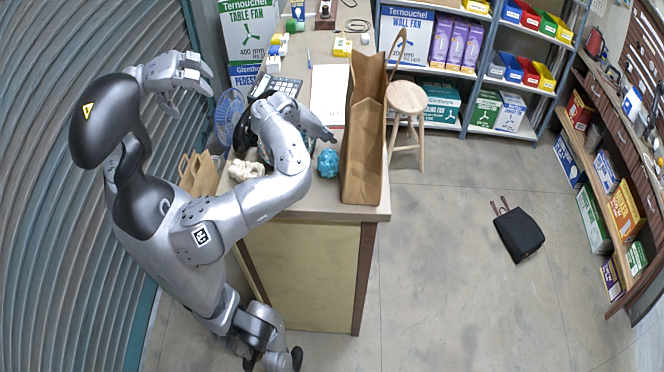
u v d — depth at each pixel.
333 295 1.054
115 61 1.041
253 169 0.724
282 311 1.206
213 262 0.424
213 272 0.539
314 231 0.771
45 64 0.559
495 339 1.354
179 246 0.398
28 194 0.533
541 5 1.585
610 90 1.302
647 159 0.949
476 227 1.742
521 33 1.779
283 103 0.555
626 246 1.262
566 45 1.475
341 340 1.389
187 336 1.359
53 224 0.700
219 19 1.867
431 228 1.742
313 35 1.186
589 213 1.665
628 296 1.079
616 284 1.305
